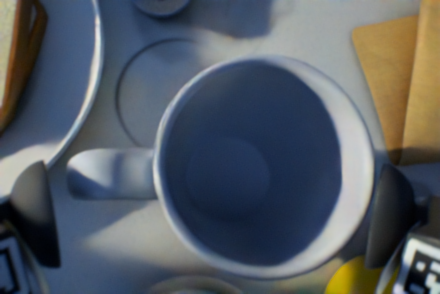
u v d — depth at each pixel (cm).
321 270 24.2
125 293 22.3
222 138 23.6
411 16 27.5
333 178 17.2
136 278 22.5
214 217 22.8
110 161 13.8
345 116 15.2
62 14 22.6
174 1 23.3
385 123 25.7
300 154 20.5
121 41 24.3
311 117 17.7
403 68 26.1
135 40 24.5
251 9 26.0
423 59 24.6
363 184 14.7
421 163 25.3
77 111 21.5
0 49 20.1
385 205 12.7
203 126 21.1
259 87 17.3
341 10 27.0
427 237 10.9
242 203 23.3
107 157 13.9
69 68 22.1
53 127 21.4
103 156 13.8
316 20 26.6
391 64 26.0
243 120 21.8
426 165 26.3
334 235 14.6
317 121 17.5
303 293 23.8
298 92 16.6
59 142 21.1
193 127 20.0
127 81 24.0
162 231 23.1
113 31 24.4
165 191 13.4
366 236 24.9
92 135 23.3
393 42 26.4
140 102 24.0
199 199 22.9
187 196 22.1
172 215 13.3
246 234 20.6
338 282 22.7
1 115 19.6
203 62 24.9
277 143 22.1
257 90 17.7
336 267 24.3
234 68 14.6
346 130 15.6
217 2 25.7
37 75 22.5
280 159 22.5
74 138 21.2
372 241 12.7
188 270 23.0
